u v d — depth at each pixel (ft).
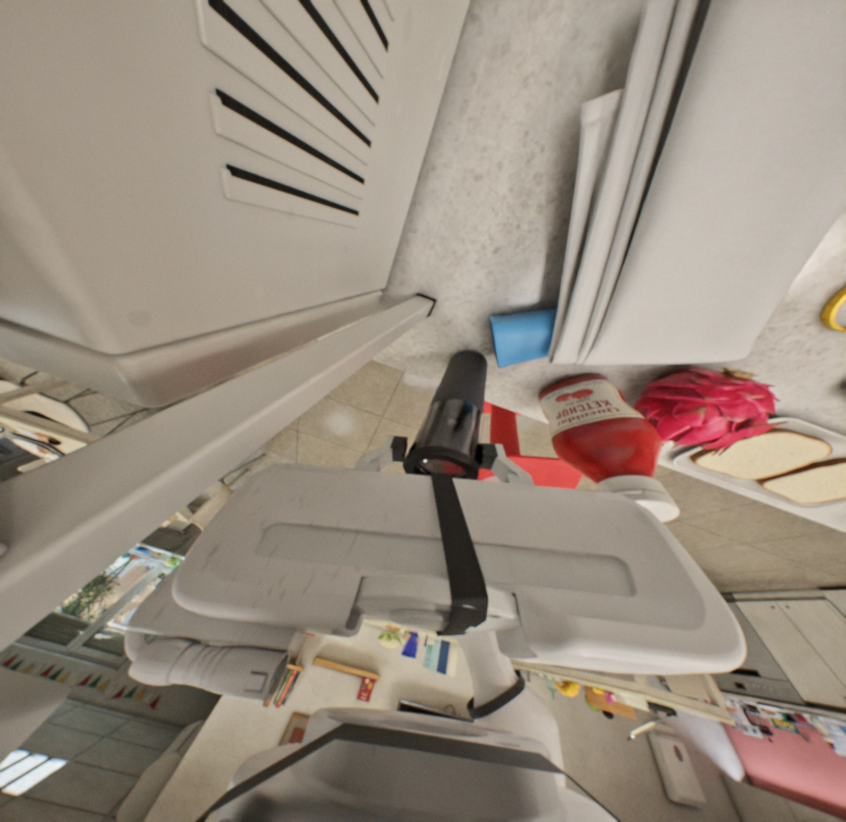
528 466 2.007
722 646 0.224
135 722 9.036
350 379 4.900
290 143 0.293
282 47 0.241
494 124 0.586
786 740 7.097
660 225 0.477
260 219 0.314
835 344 0.752
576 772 6.327
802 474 1.062
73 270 0.197
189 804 4.543
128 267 0.225
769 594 7.601
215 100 0.215
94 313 0.222
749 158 0.419
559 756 1.003
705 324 0.575
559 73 0.520
